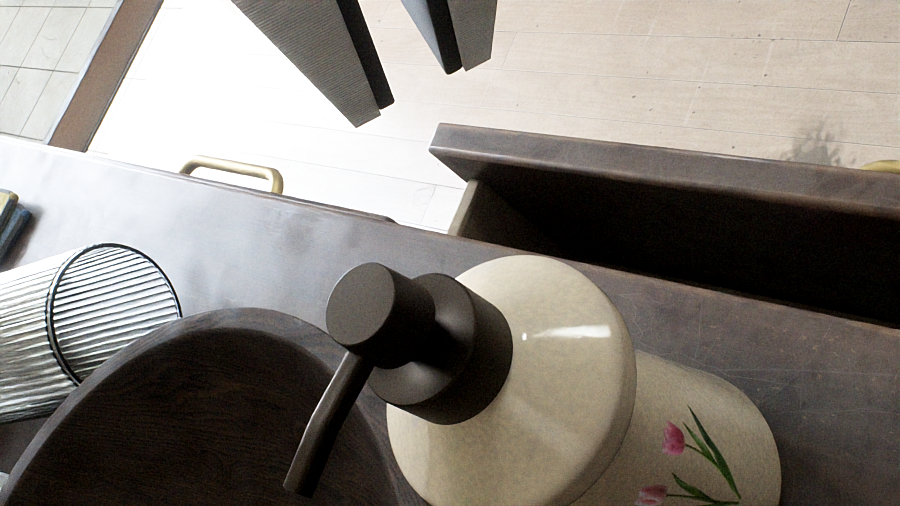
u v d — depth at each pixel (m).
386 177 1.701
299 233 0.491
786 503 0.307
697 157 0.399
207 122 2.088
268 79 2.025
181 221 0.553
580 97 1.525
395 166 1.700
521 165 0.454
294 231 0.494
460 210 0.498
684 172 0.399
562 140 0.443
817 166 0.368
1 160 0.711
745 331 0.337
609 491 0.248
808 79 1.312
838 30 1.316
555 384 0.216
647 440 0.250
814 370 0.319
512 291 0.231
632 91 1.472
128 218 0.585
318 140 1.850
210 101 2.115
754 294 0.500
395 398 0.210
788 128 1.298
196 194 0.555
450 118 1.671
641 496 0.254
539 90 1.581
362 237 0.464
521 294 0.230
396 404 0.209
